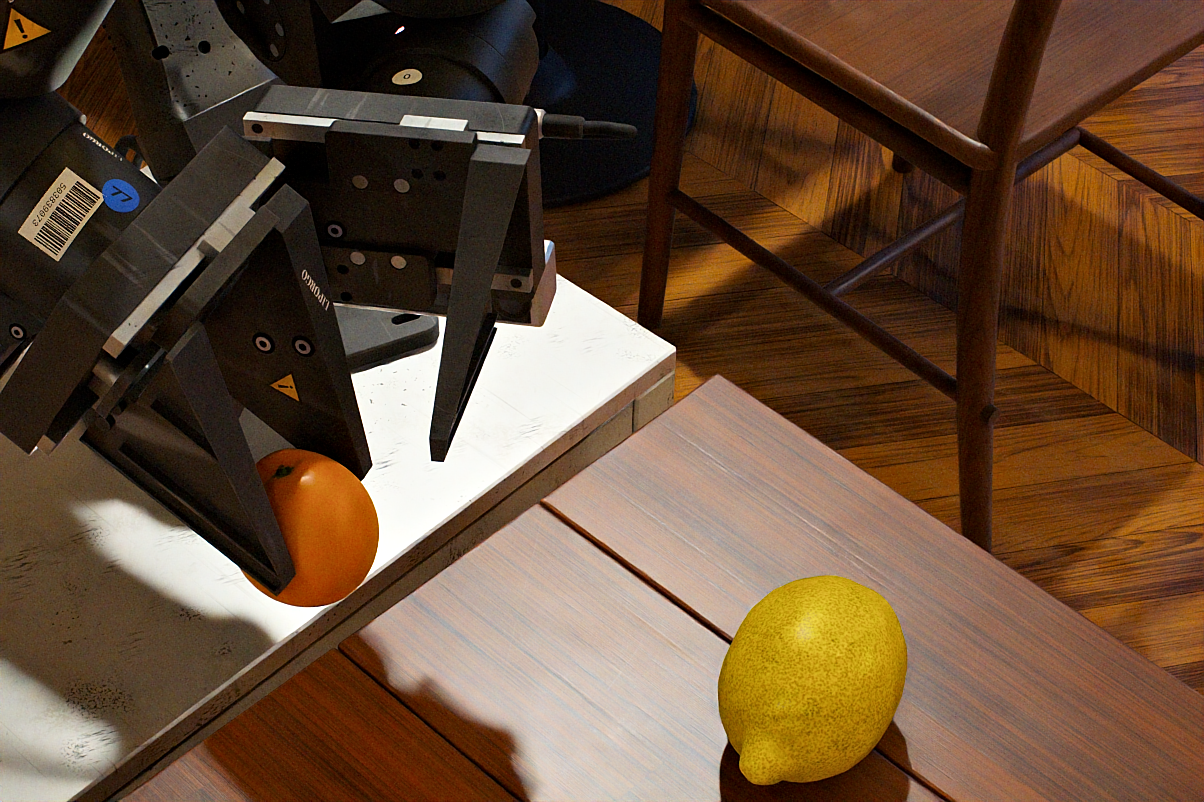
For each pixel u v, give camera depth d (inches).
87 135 26.82
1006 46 65.89
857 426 84.29
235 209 26.89
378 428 43.98
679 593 39.75
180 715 38.81
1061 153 85.70
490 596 39.61
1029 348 87.58
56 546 41.57
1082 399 85.57
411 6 32.15
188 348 25.67
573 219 92.65
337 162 30.36
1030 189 94.73
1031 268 91.04
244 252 26.60
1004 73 66.49
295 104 30.93
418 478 43.04
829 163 95.68
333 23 34.36
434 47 32.15
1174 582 78.92
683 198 82.65
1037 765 37.13
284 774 36.73
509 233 31.27
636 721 37.69
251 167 27.66
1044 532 80.57
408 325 45.55
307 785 36.58
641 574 40.08
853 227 92.65
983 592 39.88
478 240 29.55
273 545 27.44
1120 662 38.75
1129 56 72.18
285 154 31.20
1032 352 87.42
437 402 29.30
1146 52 72.37
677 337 87.63
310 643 40.77
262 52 35.40
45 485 42.69
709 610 39.48
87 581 40.97
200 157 27.28
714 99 98.78
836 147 96.49
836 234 92.30
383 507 42.47
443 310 33.79
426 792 36.54
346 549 28.12
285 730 37.38
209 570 41.24
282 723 37.49
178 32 40.42
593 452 45.45
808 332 87.99
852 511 41.25
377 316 45.73
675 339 87.55
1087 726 37.73
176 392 26.59
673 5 77.11
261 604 40.68
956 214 82.51
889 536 40.81
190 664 39.63
